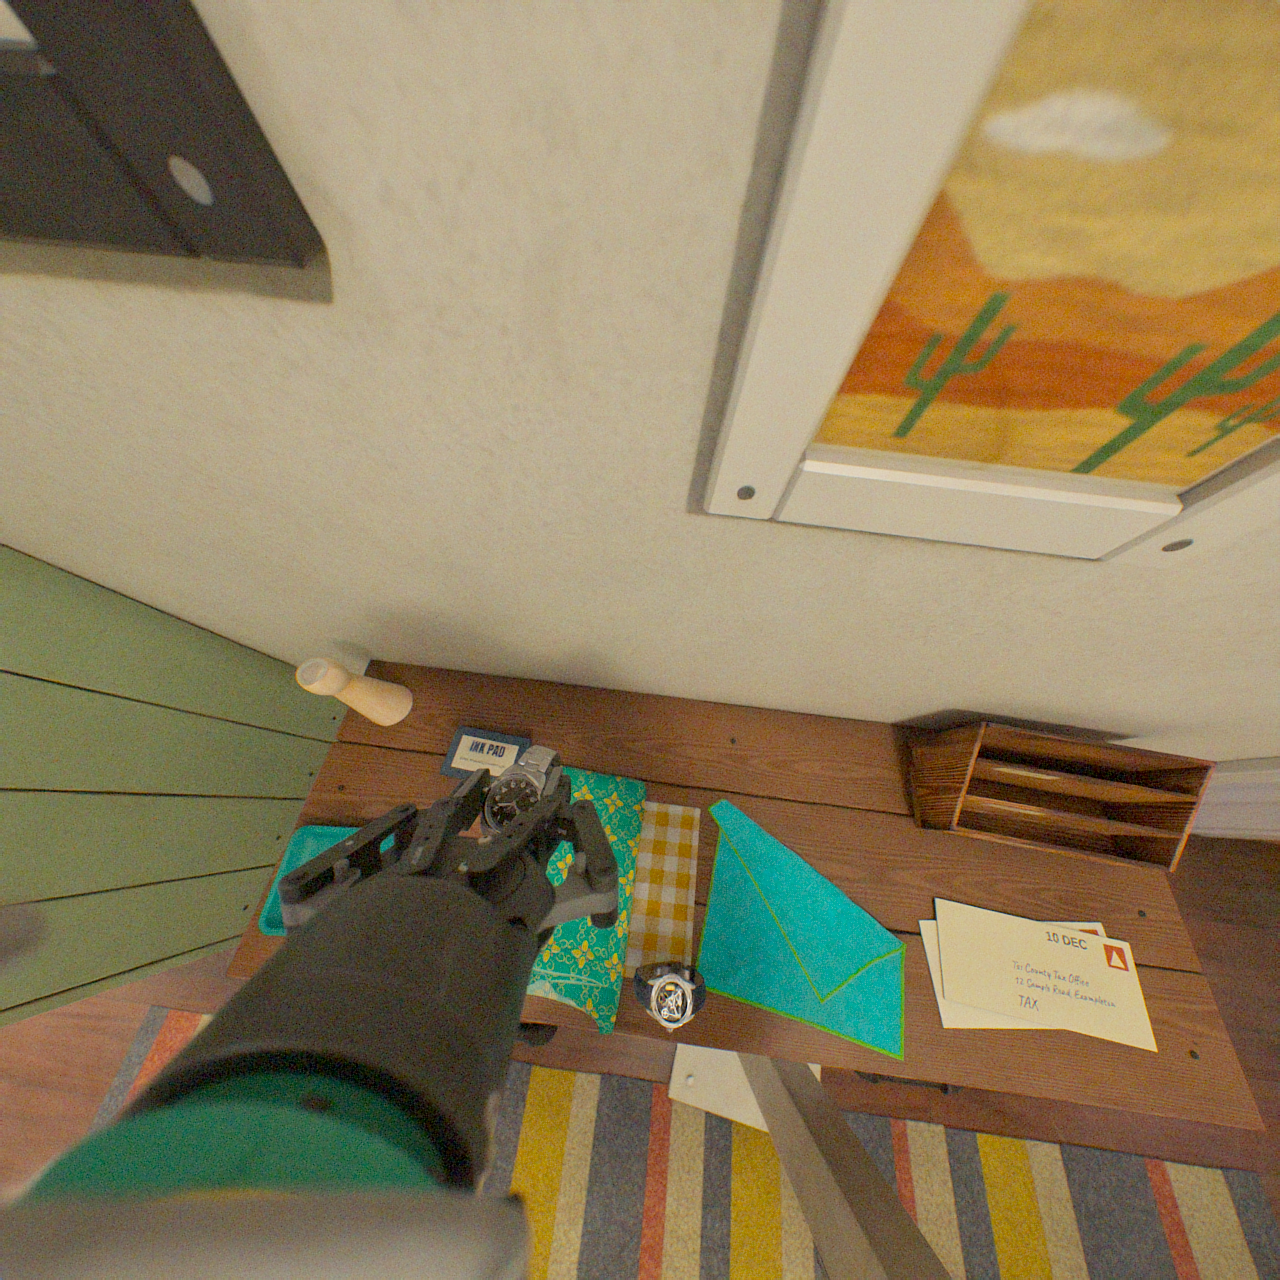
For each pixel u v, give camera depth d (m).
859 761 0.546
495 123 0.103
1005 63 0.082
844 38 0.076
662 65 0.092
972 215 0.102
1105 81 0.082
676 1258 0.869
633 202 0.113
